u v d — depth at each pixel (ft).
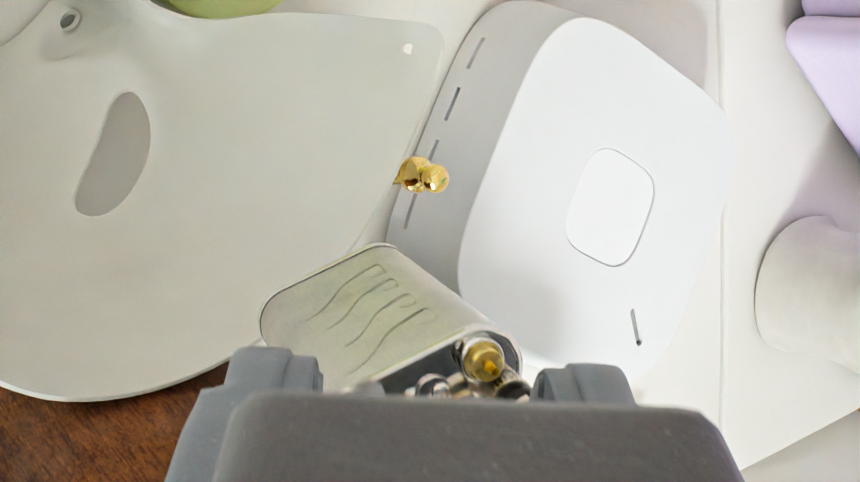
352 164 0.981
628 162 1.398
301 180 0.998
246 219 0.993
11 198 0.988
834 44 1.601
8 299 0.880
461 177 1.292
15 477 0.774
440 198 1.305
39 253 0.943
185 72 1.019
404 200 1.348
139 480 0.722
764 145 1.757
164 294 0.920
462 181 1.289
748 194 1.753
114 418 0.794
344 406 0.211
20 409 0.834
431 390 0.504
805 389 1.943
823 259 1.701
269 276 0.948
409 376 0.502
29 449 0.790
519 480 0.191
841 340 1.657
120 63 1.021
